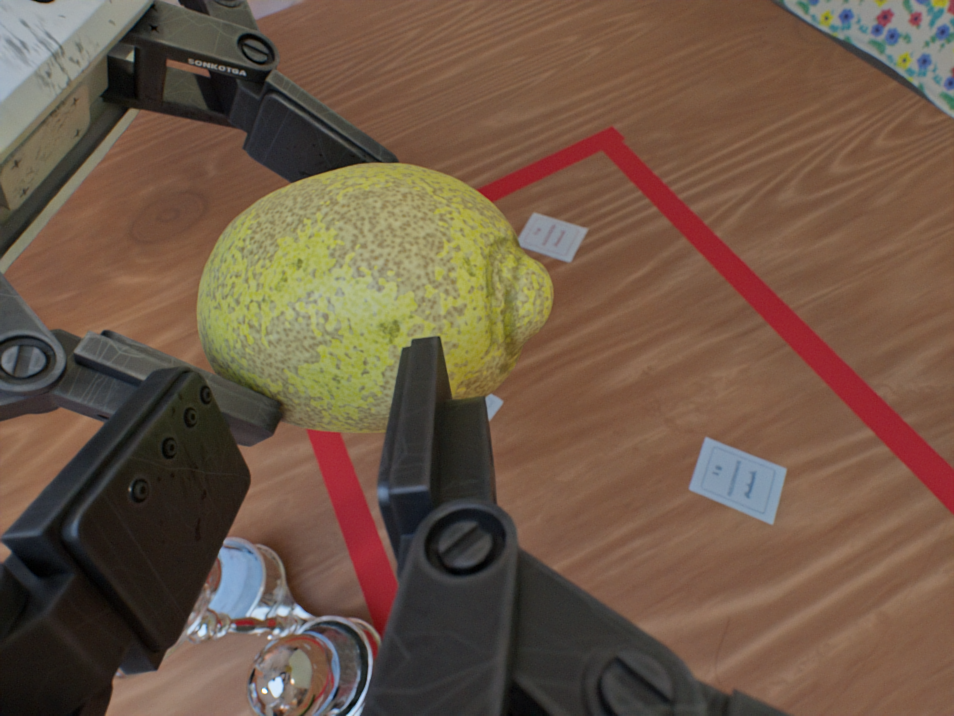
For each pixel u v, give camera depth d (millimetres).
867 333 439
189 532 88
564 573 378
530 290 118
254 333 112
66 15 101
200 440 95
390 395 114
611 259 504
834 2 600
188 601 86
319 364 111
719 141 561
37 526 64
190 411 92
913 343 431
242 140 650
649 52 643
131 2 110
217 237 576
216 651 379
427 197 115
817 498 383
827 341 440
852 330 442
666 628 355
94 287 560
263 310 110
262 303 110
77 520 66
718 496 390
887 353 429
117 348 102
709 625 353
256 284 111
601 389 442
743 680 337
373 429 128
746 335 450
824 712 325
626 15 683
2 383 93
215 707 363
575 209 538
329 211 110
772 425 412
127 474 76
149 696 370
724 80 604
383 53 704
